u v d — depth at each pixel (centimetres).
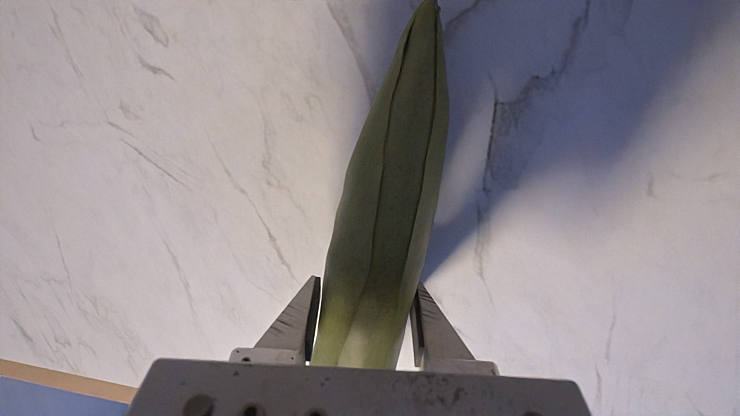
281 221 17.7
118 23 16.5
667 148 13.7
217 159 17.4
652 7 12.6
